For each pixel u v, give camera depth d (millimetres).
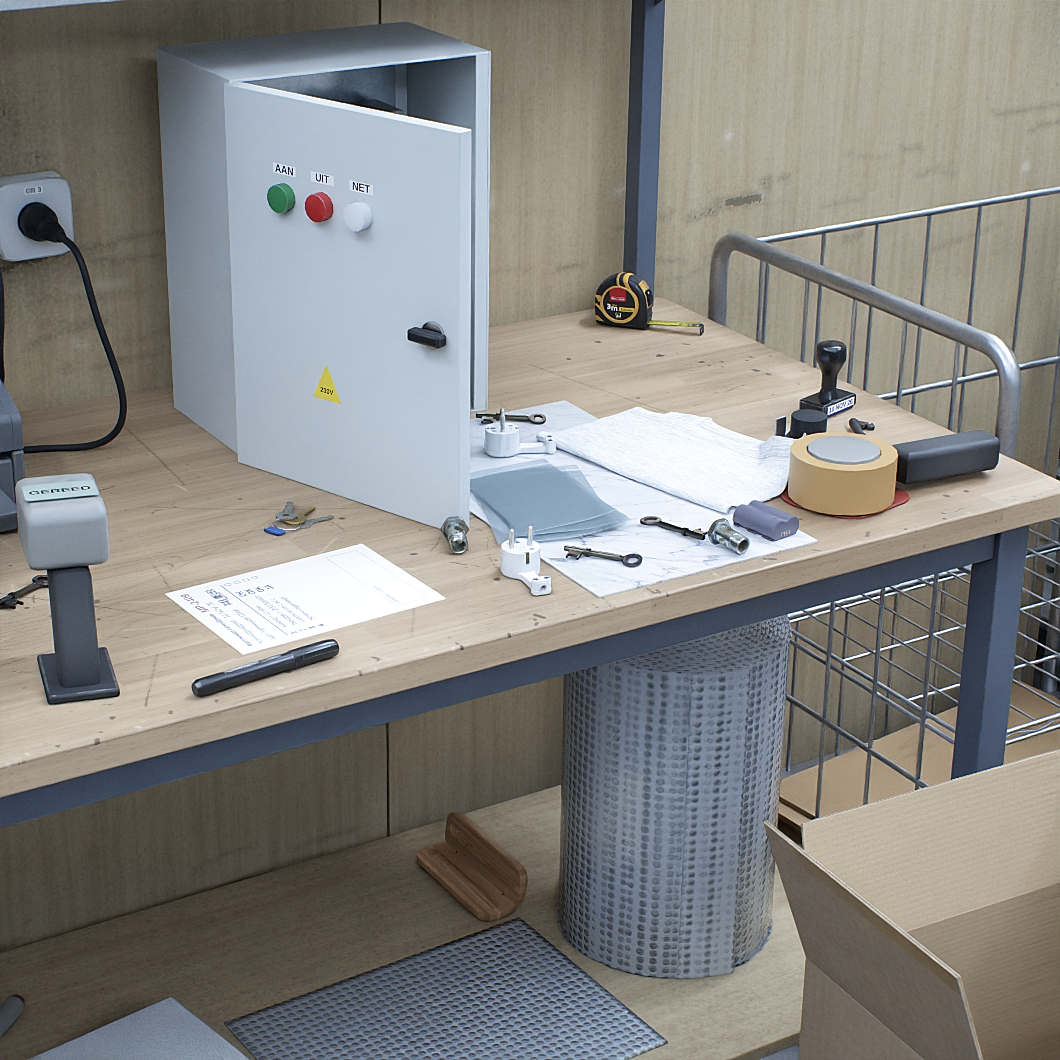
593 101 2848
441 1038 2599
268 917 2820
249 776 2924
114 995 2667
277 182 2267
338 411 2312
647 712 2710
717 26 2908
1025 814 2461
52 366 2584
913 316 2630
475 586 2155
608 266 2947
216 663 2001
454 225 2141
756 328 2906
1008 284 3341
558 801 3088
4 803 1890
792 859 2233
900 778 3245
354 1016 2630
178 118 2408
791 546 2245
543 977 2706
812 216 3100
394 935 2788
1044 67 3231
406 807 3079
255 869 2980
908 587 3340
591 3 2797
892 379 3283
